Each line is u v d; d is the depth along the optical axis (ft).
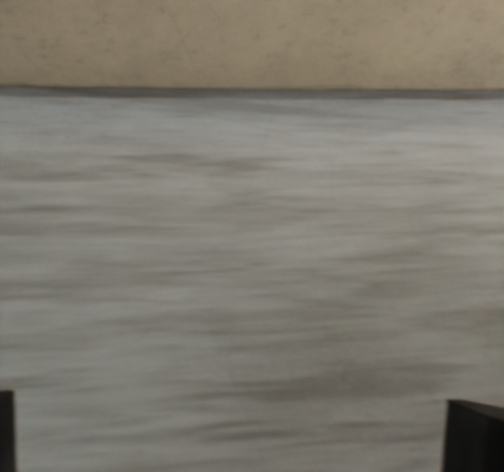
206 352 0.834
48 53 0.955
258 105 1.086
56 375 0.796
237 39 0.982
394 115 1.109
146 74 0.992
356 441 0.793
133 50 0.969
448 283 0.934
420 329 0.887
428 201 1.013
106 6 0.930
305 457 0.775
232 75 1.012
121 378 0.803
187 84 1.010
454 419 0.334
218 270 0.902
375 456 0.786
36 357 0.806
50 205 0.930
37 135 0.997
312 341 0.859
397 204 1.003
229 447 0.772
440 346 0.877
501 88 1.091
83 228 0.915
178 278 0.888
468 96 1.155
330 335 0.867
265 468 0.763
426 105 1.131
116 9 0.934
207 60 0.993
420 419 0.818
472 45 1.040
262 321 0.867
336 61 1.023
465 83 1.075
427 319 0.897
